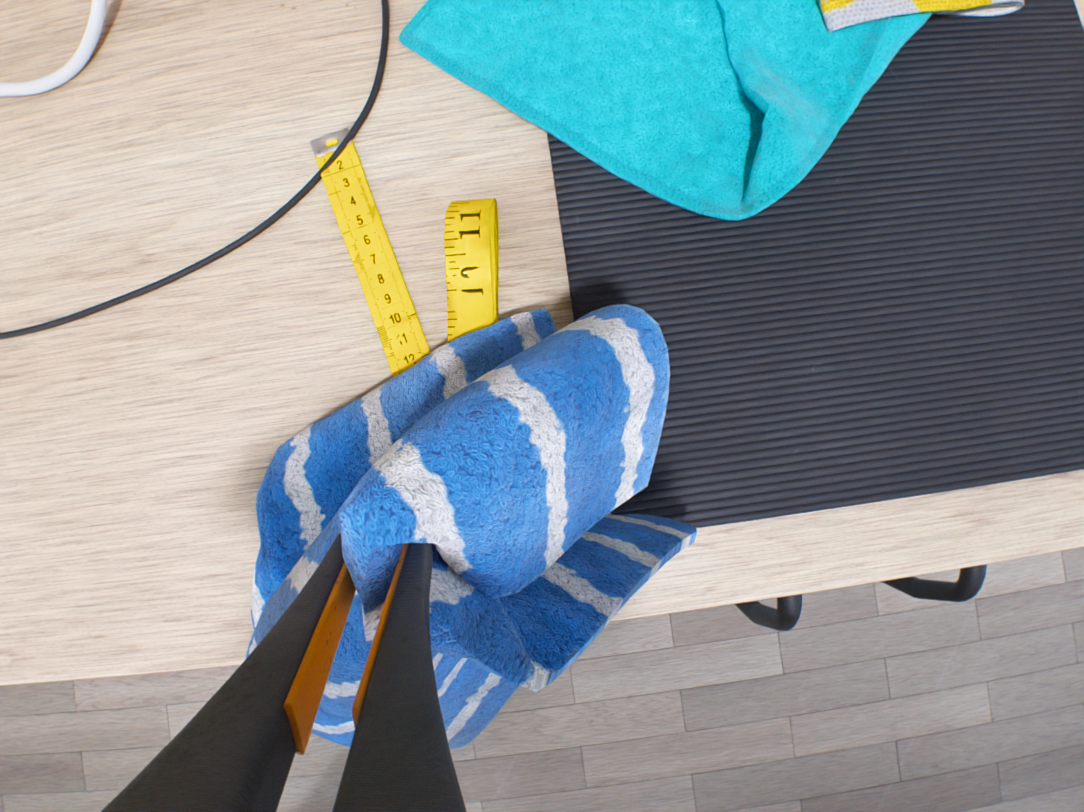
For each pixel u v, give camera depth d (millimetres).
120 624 255
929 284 258
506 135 273
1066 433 251
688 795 1094
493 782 1103
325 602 112
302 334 266
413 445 130
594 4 271
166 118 277
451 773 83
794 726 1101
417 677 97
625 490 176
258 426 262
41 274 271
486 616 144
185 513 259
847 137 265
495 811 1097
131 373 266
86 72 281
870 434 252
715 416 254
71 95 280
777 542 253
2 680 254
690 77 266
